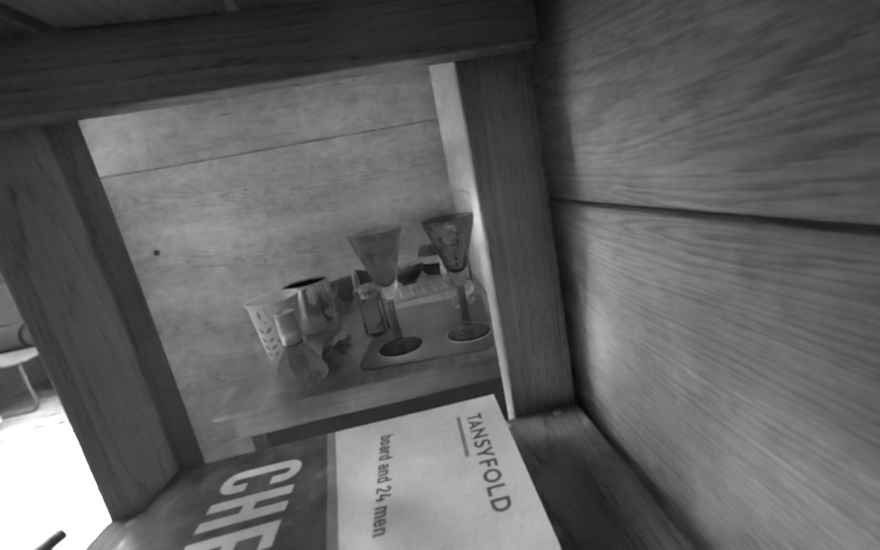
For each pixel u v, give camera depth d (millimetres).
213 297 1116
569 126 307
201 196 1063
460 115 339
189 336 1127
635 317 267
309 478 285
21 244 303
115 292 323
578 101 284
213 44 274
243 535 246
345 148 1091
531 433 358
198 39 272
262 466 309
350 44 286
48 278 309
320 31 282
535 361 380
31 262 306
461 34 295
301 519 249
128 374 331
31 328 314
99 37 265
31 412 3108
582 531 255
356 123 1082
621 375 306
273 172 1077
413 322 698
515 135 338
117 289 326
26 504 1990
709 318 196
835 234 131
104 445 339
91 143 1006
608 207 278
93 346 323
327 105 1064
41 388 3614
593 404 378
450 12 291
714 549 233
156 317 1105
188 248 1083
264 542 237
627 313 277
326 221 1120
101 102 272
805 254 141
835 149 126
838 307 134
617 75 231
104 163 1017
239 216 1086
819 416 149
